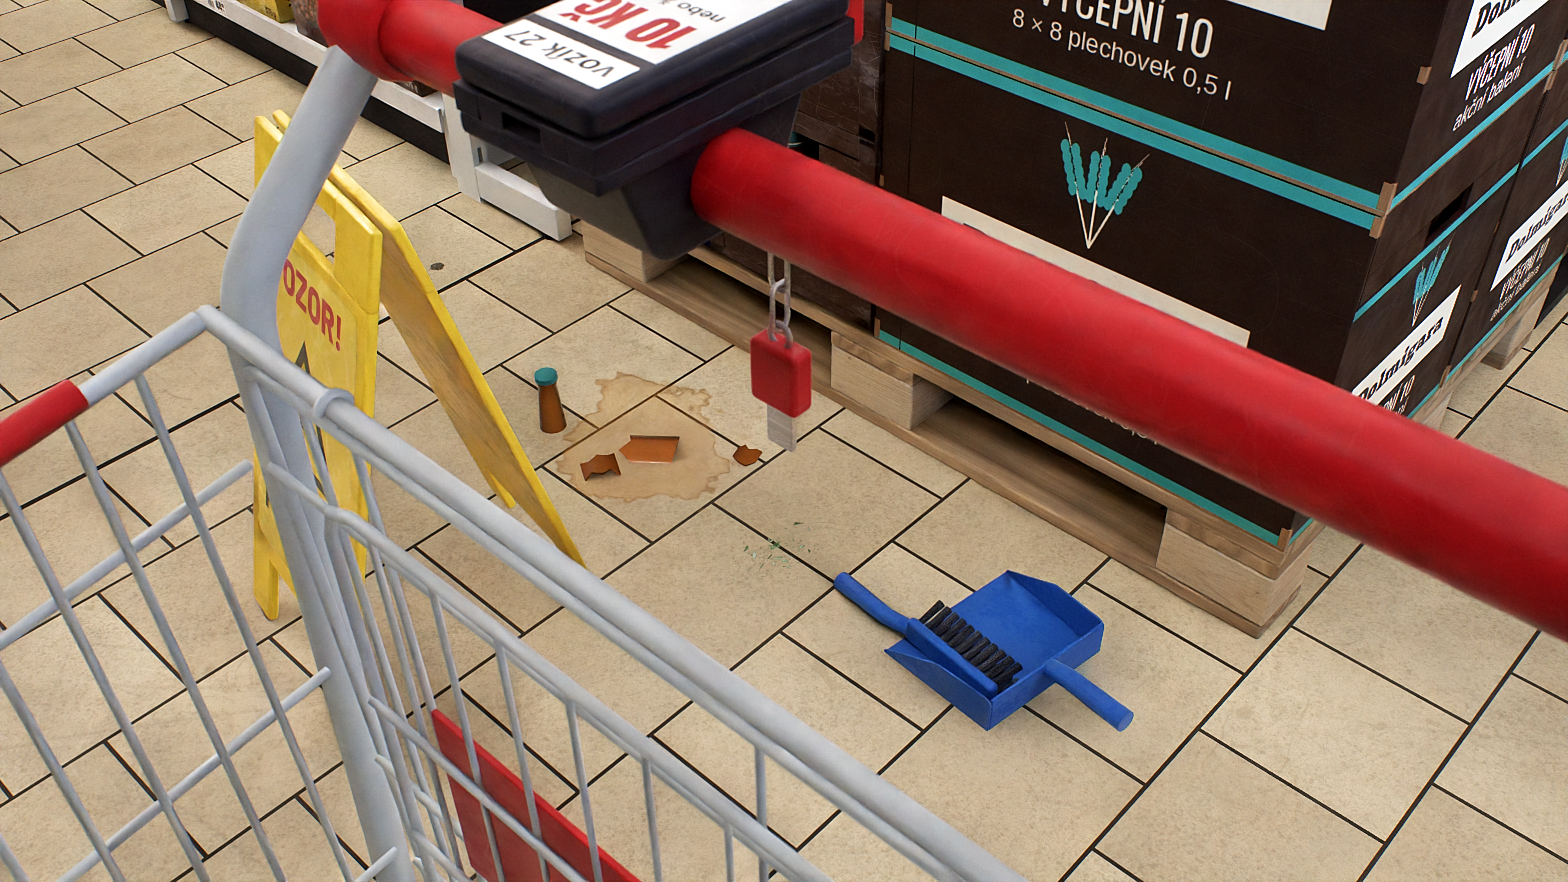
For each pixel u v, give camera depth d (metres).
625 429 2.005
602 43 0.418
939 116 1.645
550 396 1.965
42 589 1.781
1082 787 1.542
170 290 2.277
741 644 1.701
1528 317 2.053
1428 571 0.328
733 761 1.573
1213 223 1.457
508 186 2.378
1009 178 1.617
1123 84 1.452
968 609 1.740
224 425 2.020
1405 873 1.459
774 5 0.436
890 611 1.701
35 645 1.711
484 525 0.451
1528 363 2.099
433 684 1.660
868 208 0.407
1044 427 1.774
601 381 2.088
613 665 1.679
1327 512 0.337
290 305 1.470
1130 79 1.443
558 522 1.617
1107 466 1.728
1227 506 1.628
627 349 2.147
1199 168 1.437
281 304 1.490
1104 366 0.363
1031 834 1.498
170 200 2.486
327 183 1.348
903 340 1.879
